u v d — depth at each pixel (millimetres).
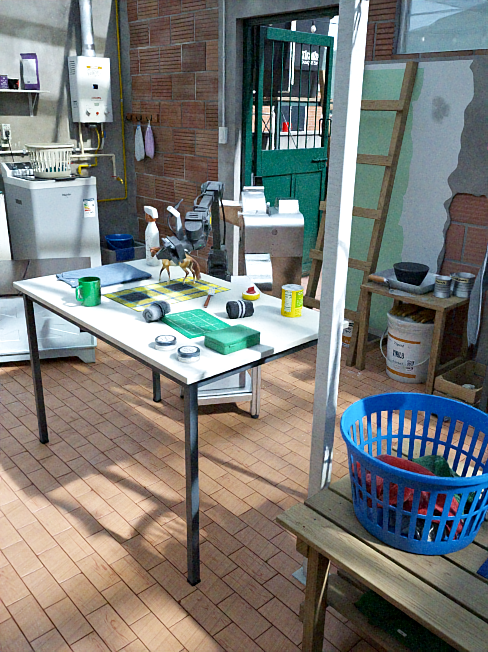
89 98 5110
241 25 4240
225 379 2877
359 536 1454
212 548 2059
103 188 5609
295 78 5643
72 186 4689
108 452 2619
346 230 1528
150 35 4966
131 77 5314
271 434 2783
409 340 3229
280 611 1805
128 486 2388
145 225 5672
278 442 2718
